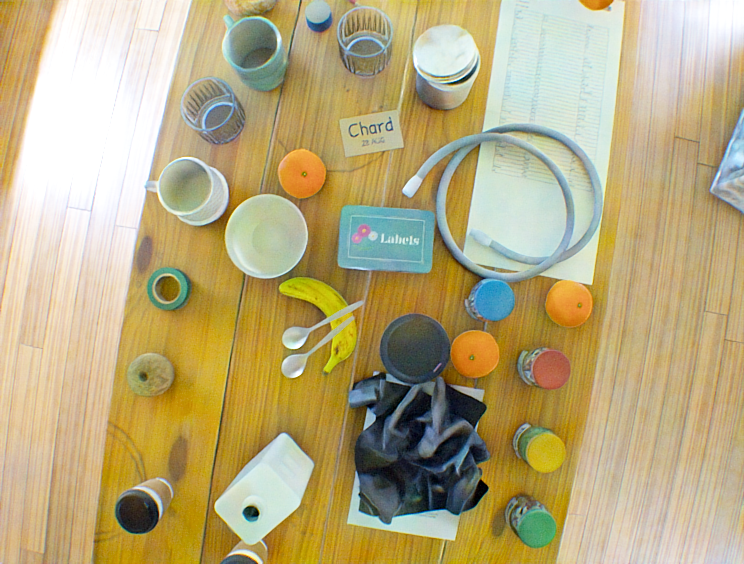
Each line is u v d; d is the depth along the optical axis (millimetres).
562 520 858
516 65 884
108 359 1604
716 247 1616
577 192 876
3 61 1637
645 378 1603
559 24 886
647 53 1638
